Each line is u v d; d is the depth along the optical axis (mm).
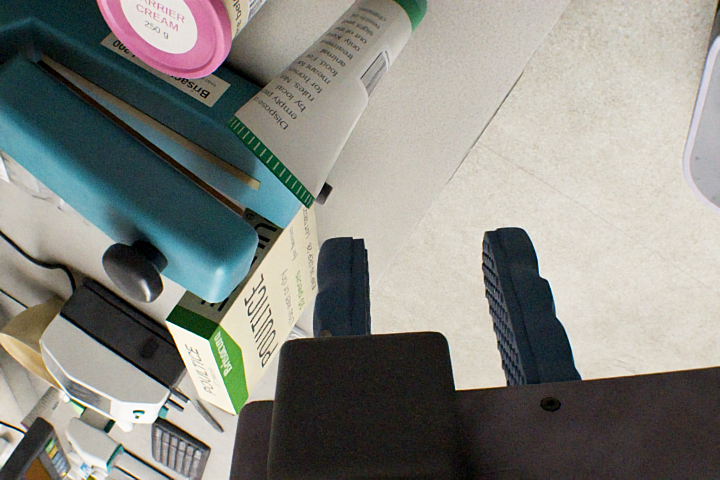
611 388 158
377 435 125
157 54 485
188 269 521
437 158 549
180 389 1228
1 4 546
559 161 1756
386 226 642
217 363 599
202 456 1541
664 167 1612
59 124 519
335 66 399
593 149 1677
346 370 139
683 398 153
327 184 588
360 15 416
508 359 200
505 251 225
